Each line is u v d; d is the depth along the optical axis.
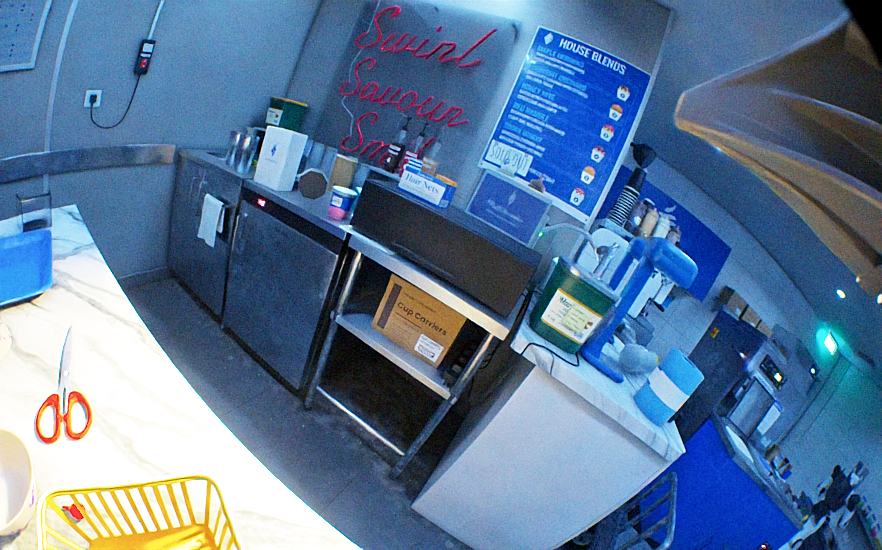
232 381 1.472
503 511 1.012
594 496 0.808
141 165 1.321
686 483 1.127
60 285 0.346
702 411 1.326
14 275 0.302
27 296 0.276
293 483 1.169
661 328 2.913
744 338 1.152
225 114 1.559
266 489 0.273
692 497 1.028
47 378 0.237
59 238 0.427
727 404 1.159
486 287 0.903
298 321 1.310
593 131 1.051
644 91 0.841
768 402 0.911
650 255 0.681
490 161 1.350
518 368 1.093
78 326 0.313
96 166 1.087
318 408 1.547
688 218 2.190
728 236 2.121
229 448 0.292
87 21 0.562
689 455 1.237
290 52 1.579
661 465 0.664
